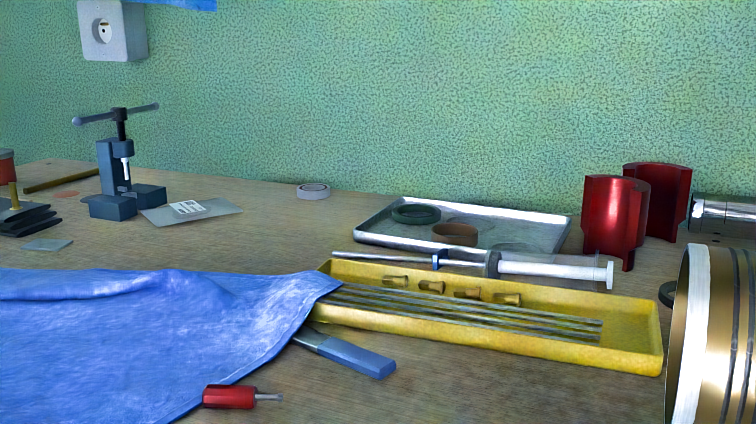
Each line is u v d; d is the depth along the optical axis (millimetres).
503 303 574
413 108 874
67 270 649
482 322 539
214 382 455
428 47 843
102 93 1074
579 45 772
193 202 839
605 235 689
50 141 1150
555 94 798
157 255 695
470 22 814
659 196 733
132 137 1075
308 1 889
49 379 460
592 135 795
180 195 917
